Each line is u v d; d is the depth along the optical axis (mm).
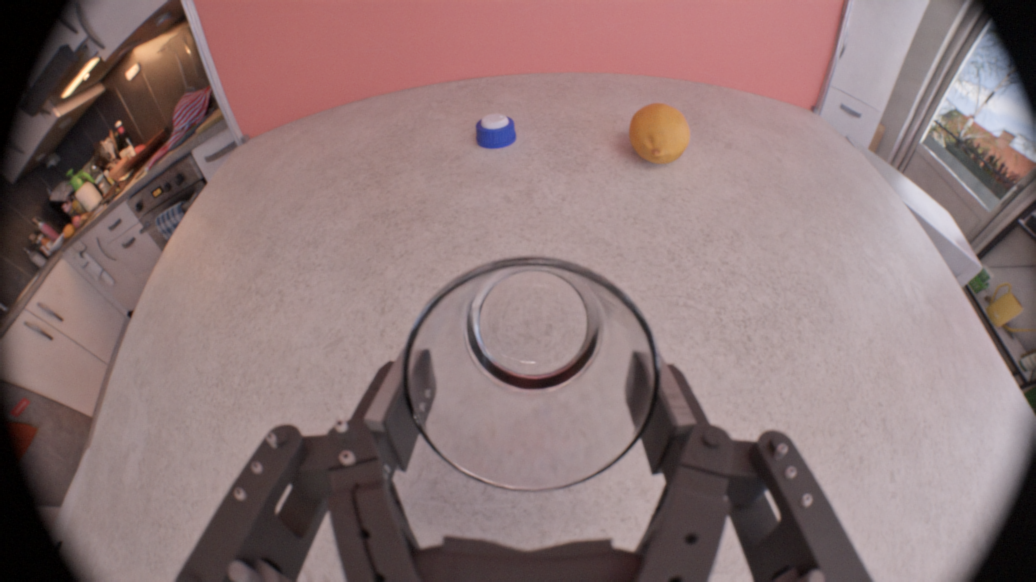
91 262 665
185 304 276
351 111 549
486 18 489
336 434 65
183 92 781
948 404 131
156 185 613
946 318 198
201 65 734
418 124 468
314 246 316
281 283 287
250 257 315
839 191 365
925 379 162
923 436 128
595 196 338
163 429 174
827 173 395
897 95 822
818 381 199
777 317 240
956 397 130
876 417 162
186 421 187
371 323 256
